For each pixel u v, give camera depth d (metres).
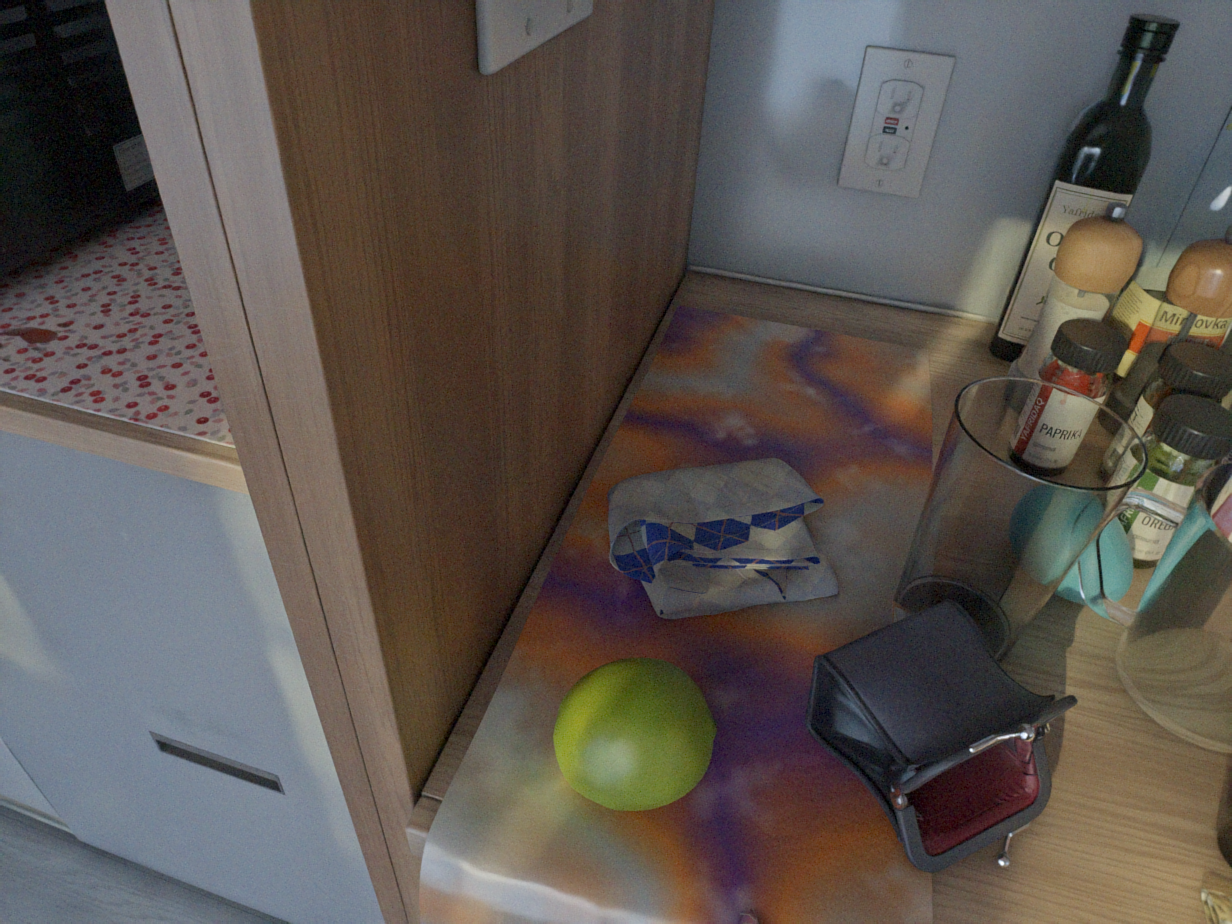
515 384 0.393
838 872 0.354
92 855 1.243
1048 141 0.655
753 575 0.476
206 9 0.177
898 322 0.746
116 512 0.657
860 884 0.350
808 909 0.342
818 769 0.396
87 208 0.771
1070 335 0.526
